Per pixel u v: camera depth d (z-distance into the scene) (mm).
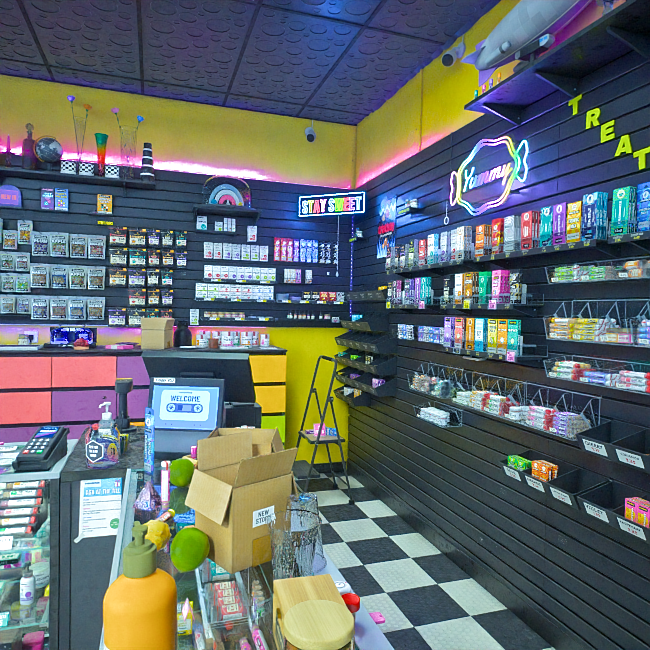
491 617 2451
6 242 3660
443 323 3120
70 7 2841
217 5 2802
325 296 4430
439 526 3136
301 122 4396
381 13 2836
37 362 3384
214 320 4197
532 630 2358
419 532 3360
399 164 3704
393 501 3724
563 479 2096
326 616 603
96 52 3343
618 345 1948
